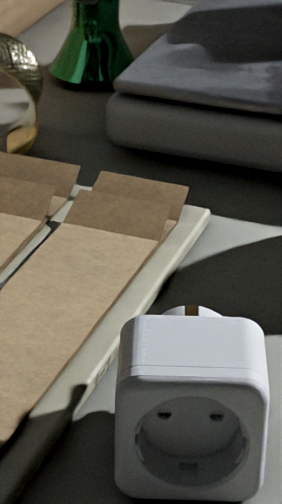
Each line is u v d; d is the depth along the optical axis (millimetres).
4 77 807
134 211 610
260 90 673
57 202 634
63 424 480
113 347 524
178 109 677
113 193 635
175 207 624
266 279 589
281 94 669
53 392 494
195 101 672
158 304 568
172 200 627
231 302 571
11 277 571
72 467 466
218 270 596
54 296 551
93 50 784
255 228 633
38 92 729
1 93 784
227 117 669
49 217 619
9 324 531
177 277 589
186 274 592
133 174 686
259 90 673
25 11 878
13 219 614
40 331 526
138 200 614
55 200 636
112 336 529
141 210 610
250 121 665
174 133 680
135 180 638
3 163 658
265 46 733
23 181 630
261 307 567
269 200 661
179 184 676
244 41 740
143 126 685
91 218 611
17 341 520
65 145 717
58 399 490
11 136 712
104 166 694
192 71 696
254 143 666
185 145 681
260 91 672
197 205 654
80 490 455
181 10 932
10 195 625
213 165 697
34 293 553
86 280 564
